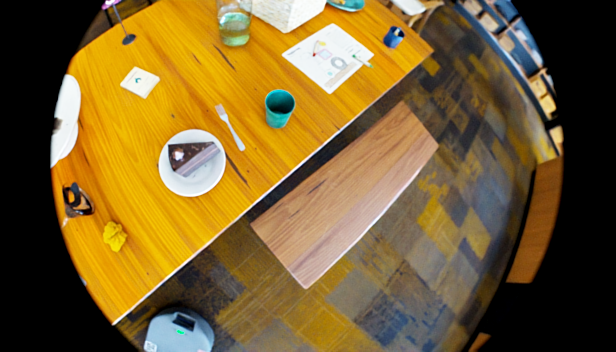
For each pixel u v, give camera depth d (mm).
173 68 584
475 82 2220
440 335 1206
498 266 1513
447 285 1345
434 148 1097
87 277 352
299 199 850
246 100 607
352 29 812
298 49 708
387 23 894
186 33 633
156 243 441
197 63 607
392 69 790
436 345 1173
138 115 517
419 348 1147
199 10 677
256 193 537
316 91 670
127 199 450
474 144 1849
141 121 515
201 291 1015
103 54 536
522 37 2270
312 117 638
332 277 1204
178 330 789
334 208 871
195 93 577
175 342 760
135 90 519
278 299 1099
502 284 1424
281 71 664
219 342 938
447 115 1856
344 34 788
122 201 445
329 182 900
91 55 523
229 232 1155
